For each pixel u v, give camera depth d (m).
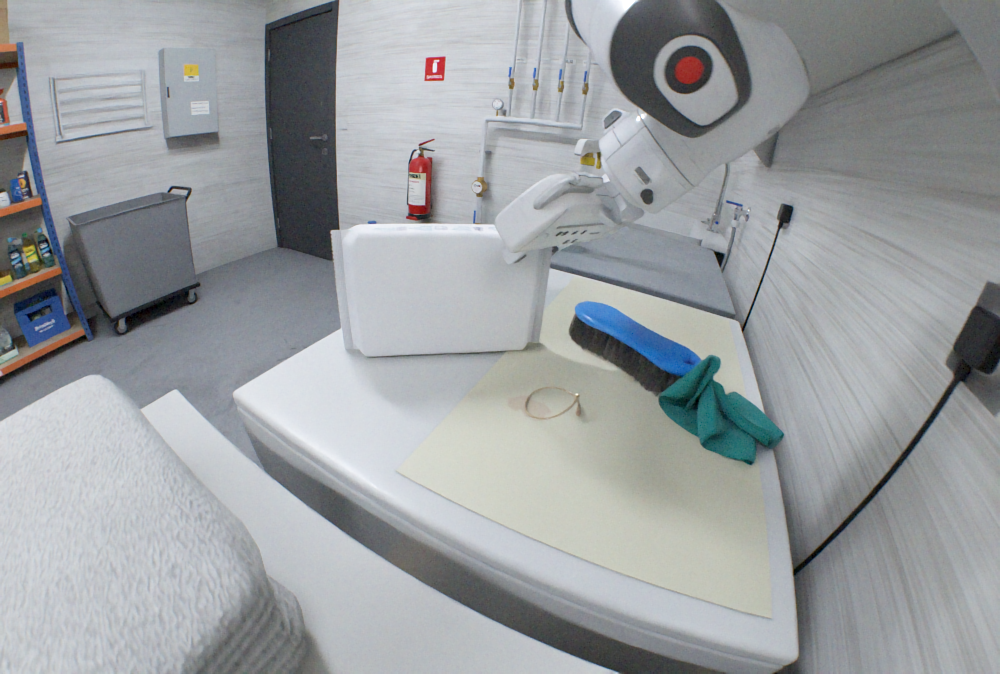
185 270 2.008
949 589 0.115
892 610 0.153
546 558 0.236
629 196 0.308
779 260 0.680
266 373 0.377
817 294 0.470
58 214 1.445
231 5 1.952
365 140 2.369
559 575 0.224
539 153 1.928
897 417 0.234
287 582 0.193
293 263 2.930
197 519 0.128
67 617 0.068
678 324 0.591
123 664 0.066
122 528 0.110
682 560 0.233
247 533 0.144
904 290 0.261
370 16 1.940
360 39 2.042
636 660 0.228
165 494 0.132
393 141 2.280
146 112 1.770
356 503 0.297
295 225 3.064
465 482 0.288
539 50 1.617
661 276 0.811
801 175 0.615
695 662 0.199
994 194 0.144
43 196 1.141
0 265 1.157
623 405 0.393
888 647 0.138
